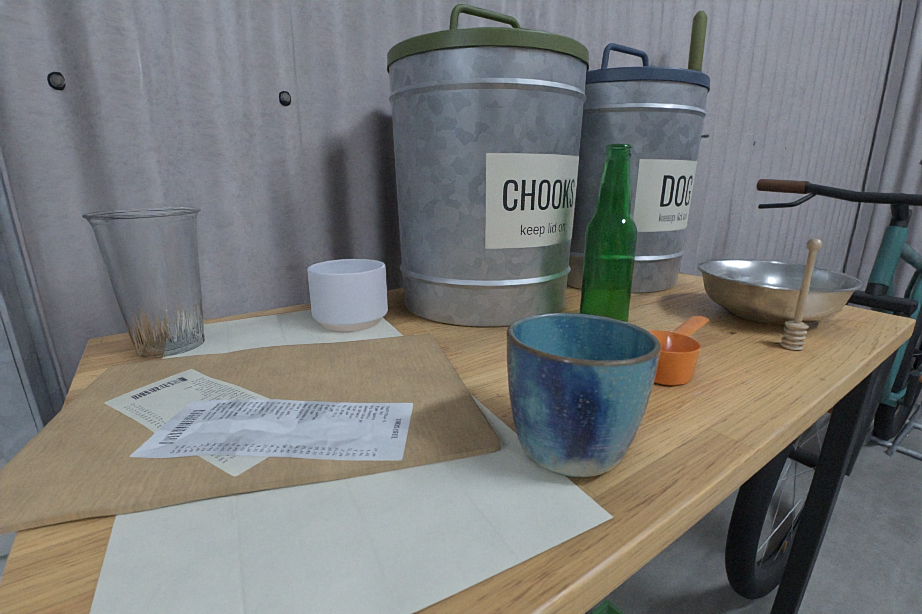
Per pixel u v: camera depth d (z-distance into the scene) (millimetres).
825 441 587
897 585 1031
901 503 1303
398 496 236
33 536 204
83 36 418
